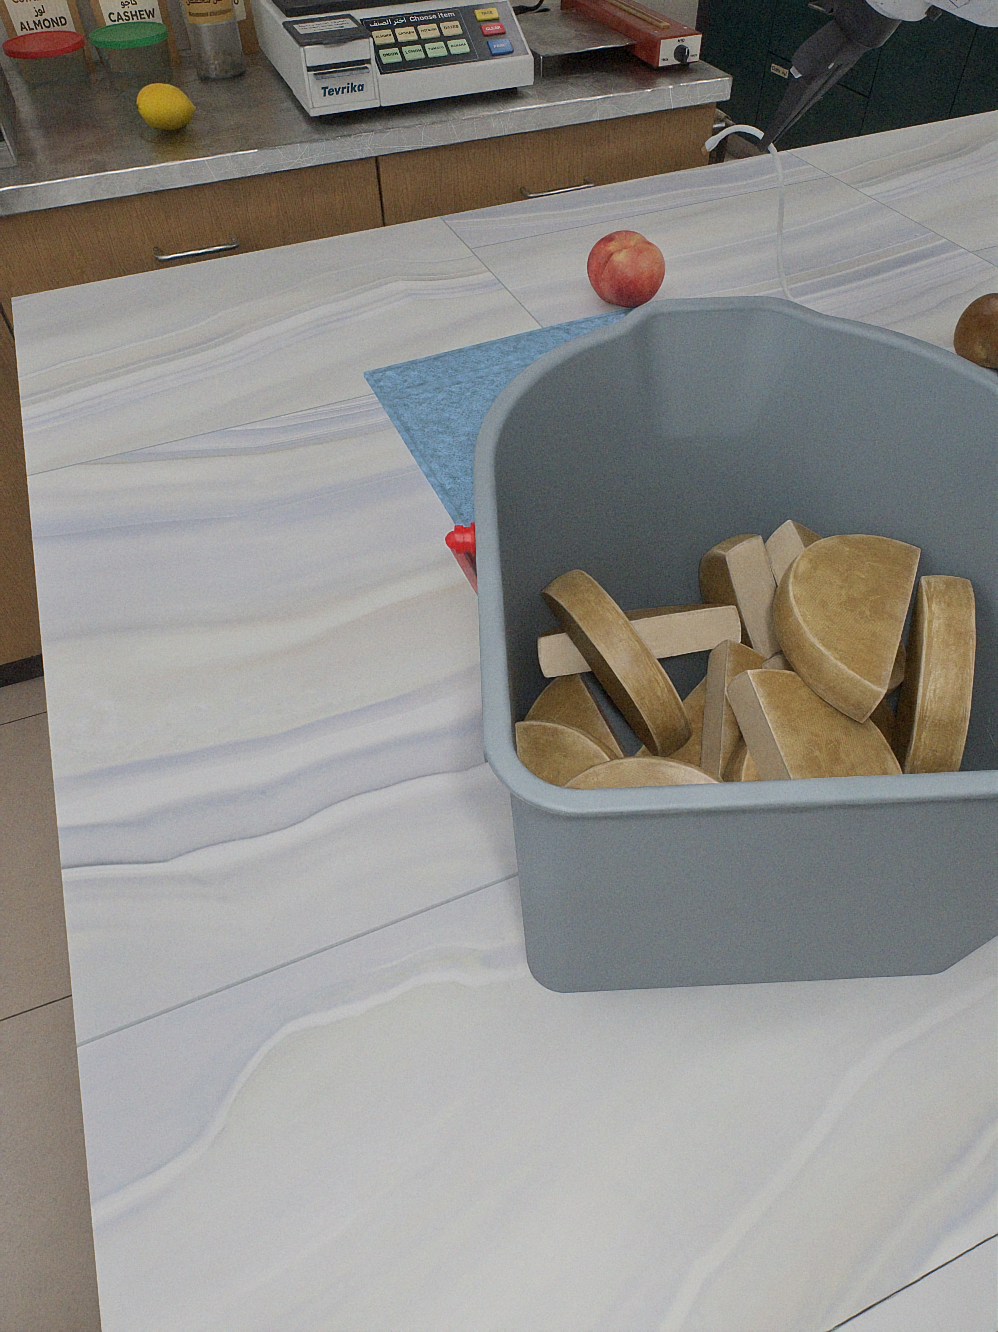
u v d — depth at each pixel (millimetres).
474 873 576
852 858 366
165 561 790
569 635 586
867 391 525
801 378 539
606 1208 449
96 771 638
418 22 1261
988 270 1131
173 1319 422
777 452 577
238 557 791
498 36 1277
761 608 594
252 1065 499
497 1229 444
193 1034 512
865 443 544
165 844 596
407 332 1058
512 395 468
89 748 652
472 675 691
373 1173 462
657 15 1418
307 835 598
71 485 869
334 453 895
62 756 648
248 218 1263
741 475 596
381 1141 472
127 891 574
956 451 499
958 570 518
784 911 417
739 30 3249
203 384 990
